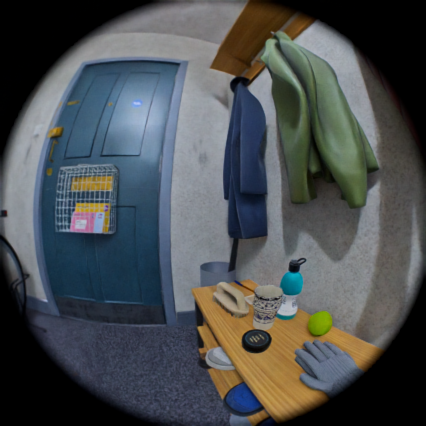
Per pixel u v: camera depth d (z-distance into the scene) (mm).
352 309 225
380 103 138
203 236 905
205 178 910
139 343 578
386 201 182
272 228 593
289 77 252
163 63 777
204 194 908
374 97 146
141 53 692
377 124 168
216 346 431
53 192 558
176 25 647
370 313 172
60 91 471
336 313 268
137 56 684
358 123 208
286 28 275
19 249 406
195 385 356
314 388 90
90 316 615
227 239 960
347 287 260
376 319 149
